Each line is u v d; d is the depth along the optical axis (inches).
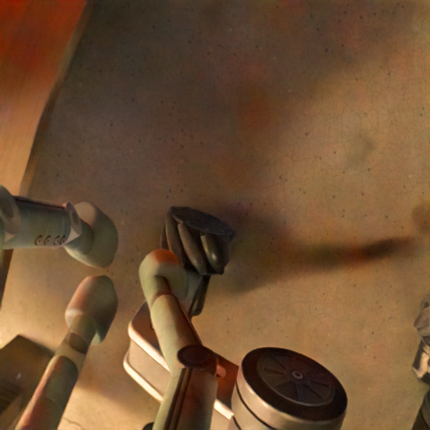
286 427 9.11
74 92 17.85
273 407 9.18
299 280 22.75
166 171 19.91
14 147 9.79
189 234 17.09
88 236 5.61
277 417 9.11
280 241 22.10
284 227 22.03
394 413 26.04
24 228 3.60
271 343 22.95
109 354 20.54
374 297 24.13
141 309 12.68
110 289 6.58
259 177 21.23
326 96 21.42
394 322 24.78
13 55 9.34
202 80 19.63
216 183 20.70
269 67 20.40
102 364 20.50
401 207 23.60
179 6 18.64
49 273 18.88
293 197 21.88
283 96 20.84
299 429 9.16
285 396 9.62
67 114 17.93
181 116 19.65
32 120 9.85
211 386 4.16
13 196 3.52
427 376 22.64
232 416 10.00
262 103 20.62
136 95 18.84
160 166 19.78
